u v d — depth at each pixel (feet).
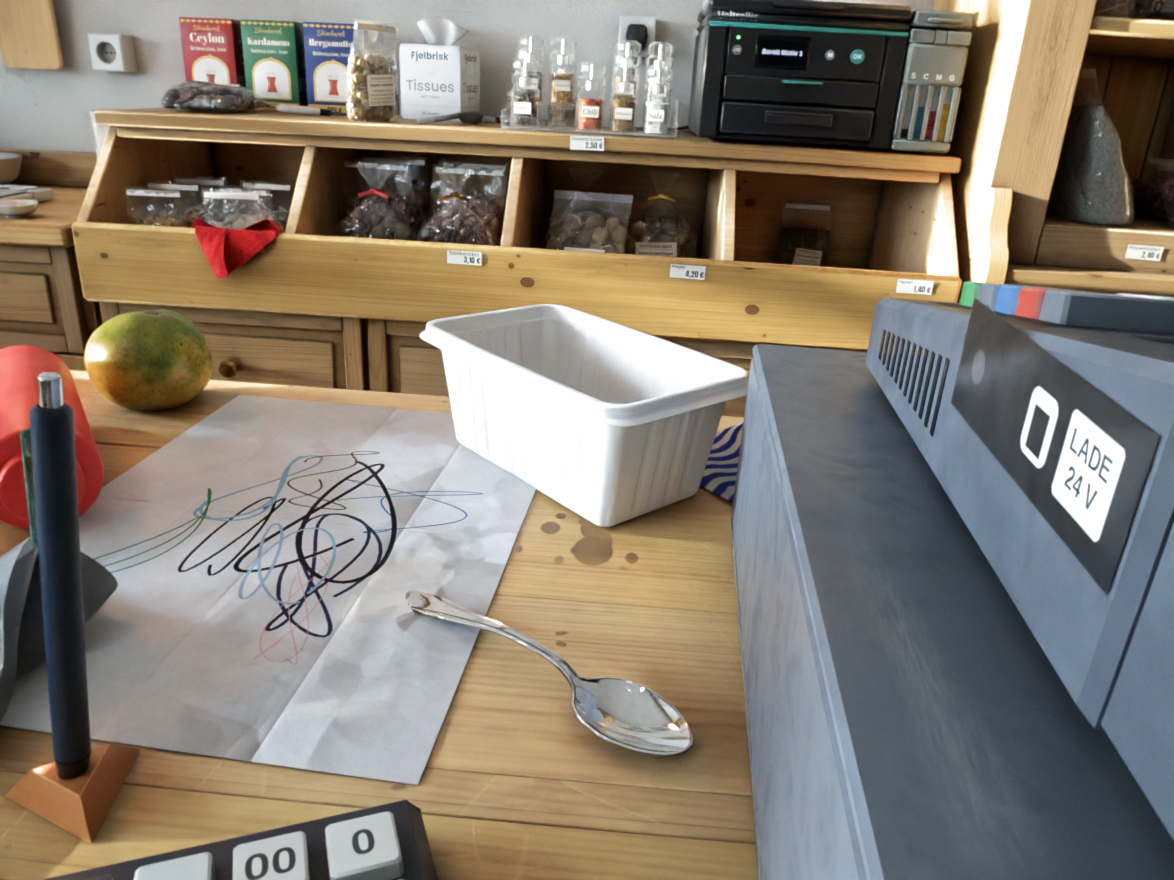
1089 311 0.783
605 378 1.816
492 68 5.266
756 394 1.242
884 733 0.535
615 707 1.058
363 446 1.775
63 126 5.567
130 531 1.405
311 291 4.292
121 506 1.482
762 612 0.959
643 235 4.916
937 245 4.277
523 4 5.117
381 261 4.210
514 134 4.284
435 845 0.864
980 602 0.682
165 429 1.811
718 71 4.139
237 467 1.651
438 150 4.401
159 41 5.328
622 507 1.487
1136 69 4.983
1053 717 0.556
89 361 1.811
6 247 4.462
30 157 5.600
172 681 1.068
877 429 1.031
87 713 0.860
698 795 0.944
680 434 1.508
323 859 0.785
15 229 4.335
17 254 4.472
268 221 4.277
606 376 1.813
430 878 0.777
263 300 4.326
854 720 0.545
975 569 0.730
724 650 1.194
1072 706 0.567
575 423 1.442
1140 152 5.155
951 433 0.818
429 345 4.460
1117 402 0.519
